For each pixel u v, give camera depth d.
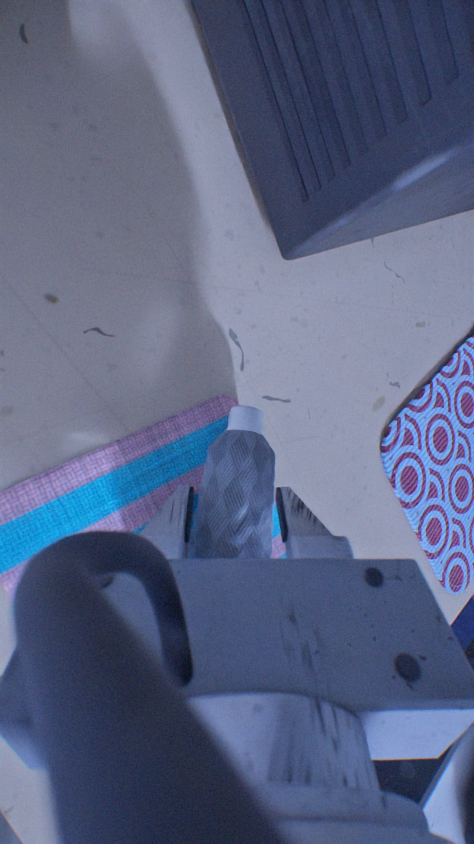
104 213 0.171
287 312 0.225
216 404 0.196
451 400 0.309
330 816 0.058
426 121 0.128
